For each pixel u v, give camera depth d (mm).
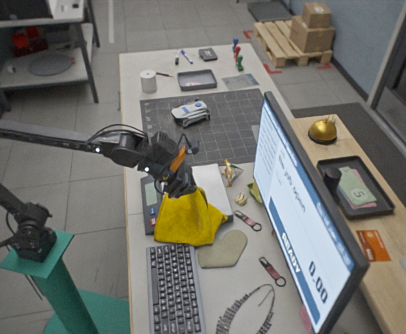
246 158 1326
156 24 4313
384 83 2931
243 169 1292
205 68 1787
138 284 979
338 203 805
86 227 2234
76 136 903
